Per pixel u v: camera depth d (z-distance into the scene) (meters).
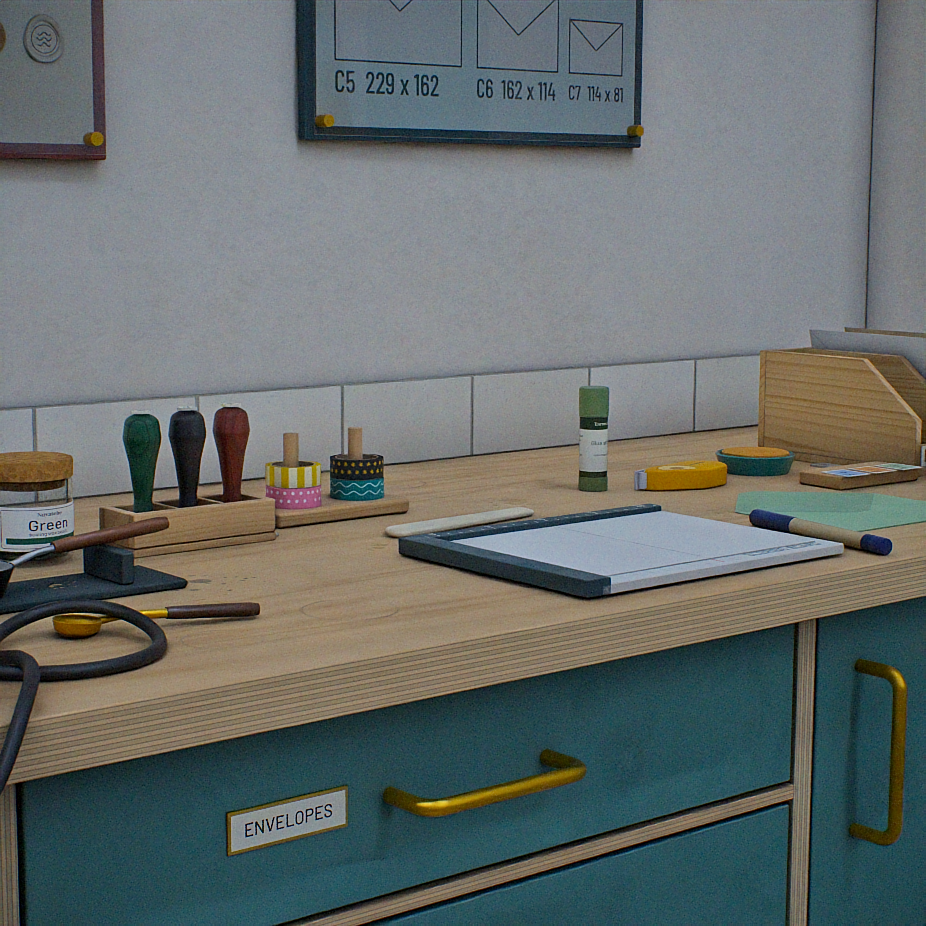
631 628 1.168
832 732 1.358
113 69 1.550
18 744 0.898
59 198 1.533
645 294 1.958
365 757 1.093
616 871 1.234
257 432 1.668
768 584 1.244
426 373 1.789
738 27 2.001
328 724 1.074
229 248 1.638
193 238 1.615
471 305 1.815
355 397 1.731
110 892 0.996
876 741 1.392
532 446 1.873
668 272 1.976
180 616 1.110
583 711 1.199
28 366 1.532
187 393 1.628
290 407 1.687
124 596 1.192
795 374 1.803
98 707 0.939
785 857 1.341
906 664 1.404
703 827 1.287
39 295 1.531
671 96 1.950
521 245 1.846
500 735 1.157
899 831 1.353
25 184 1.513
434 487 1.637
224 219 1.632
